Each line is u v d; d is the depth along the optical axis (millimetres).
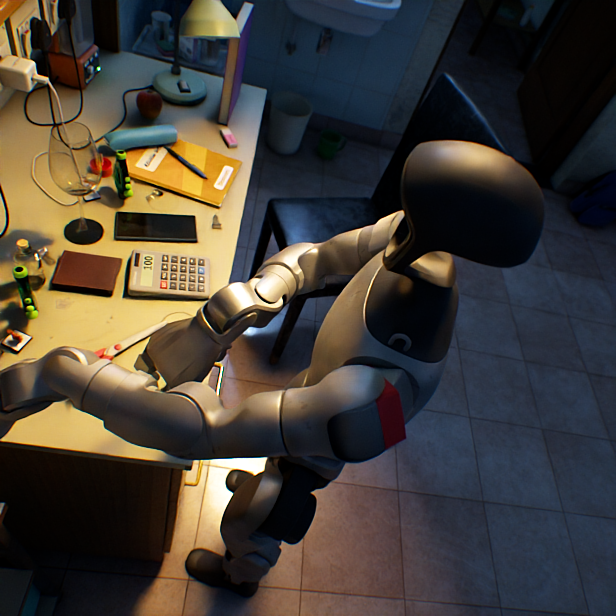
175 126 1237
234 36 1039
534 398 2005
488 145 1300
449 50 3890
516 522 1663
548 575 1583
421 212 424
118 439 753
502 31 4455
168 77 1307
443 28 2323
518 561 1585
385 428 487
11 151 1046
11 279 867
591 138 2783
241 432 495
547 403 2007
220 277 990
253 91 1424
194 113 1289
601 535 1716
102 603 1244
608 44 2676
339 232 1620
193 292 934
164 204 1069
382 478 1633
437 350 533
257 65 2484
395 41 2369
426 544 1541
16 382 526
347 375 501
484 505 1670
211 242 1039
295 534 812
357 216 1692
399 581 1456
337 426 482
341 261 728
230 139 1244
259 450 495
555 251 2649
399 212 695
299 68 2488
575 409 2026
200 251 1016
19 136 1078
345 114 2673
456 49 3938
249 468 1540
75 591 1244
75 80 1203
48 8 906
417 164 434
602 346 2296
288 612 1337
